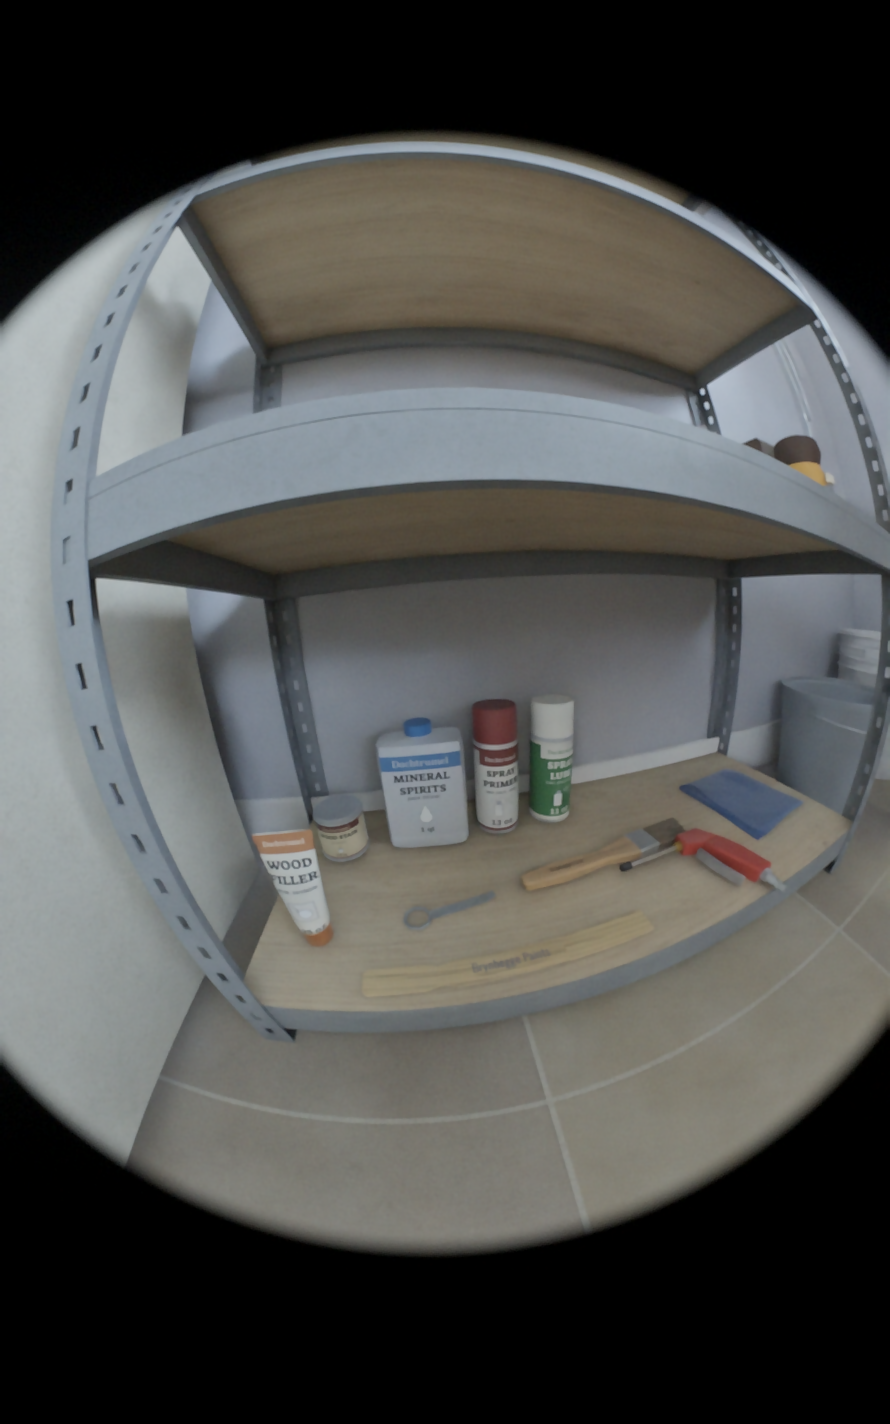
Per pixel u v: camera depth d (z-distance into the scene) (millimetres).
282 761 526
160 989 188
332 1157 100
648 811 436
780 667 556
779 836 294
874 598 453
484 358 390
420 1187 75
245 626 471
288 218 108
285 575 440
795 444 203
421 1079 187
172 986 205
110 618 231
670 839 351
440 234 167
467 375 398
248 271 176
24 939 84
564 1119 126
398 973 243
